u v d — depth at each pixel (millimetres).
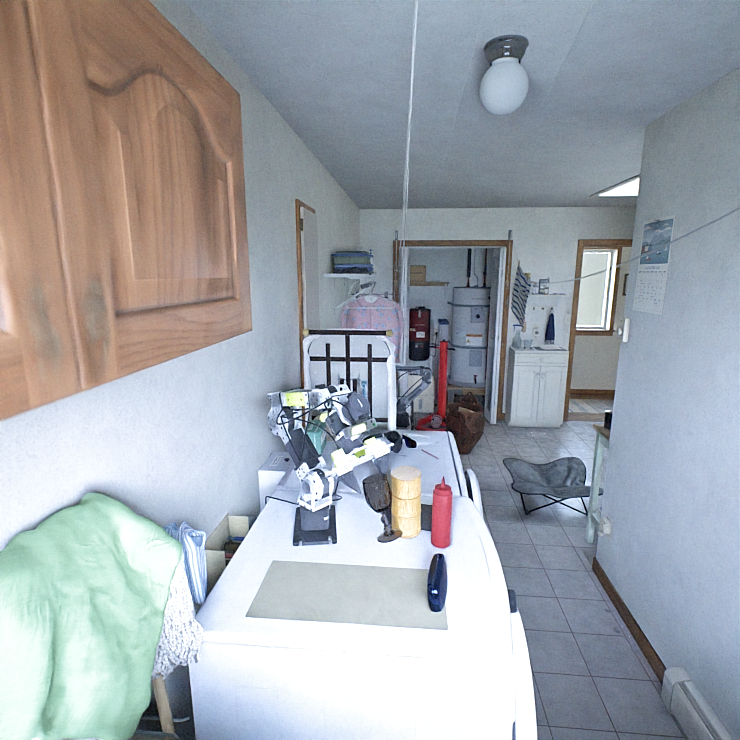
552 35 1392
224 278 731
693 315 1832
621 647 2186
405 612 1062
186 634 926
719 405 1667
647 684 1989
